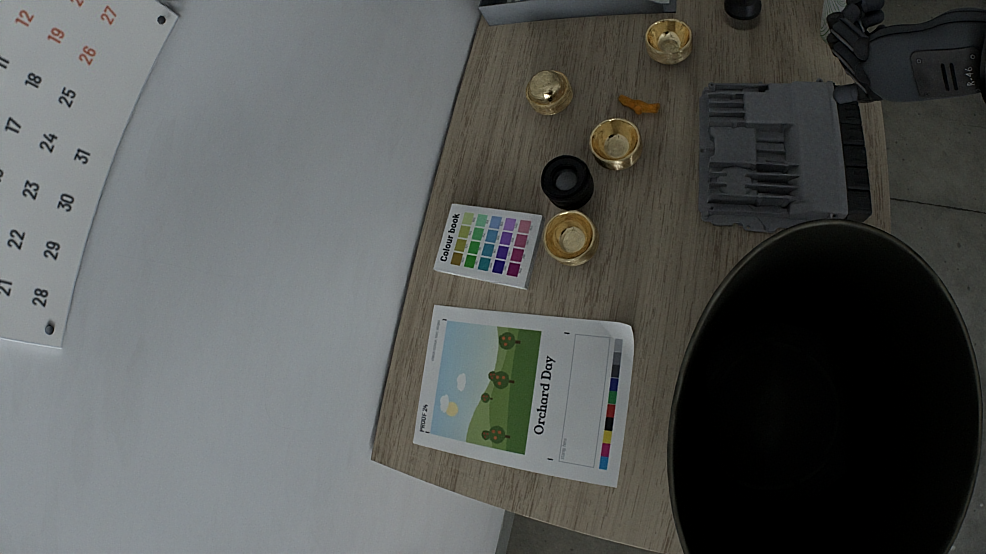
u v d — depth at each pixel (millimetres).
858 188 458
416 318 683
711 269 544
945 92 177
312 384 545
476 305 651
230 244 418
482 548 1166
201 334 395
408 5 617
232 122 399
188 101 351
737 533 324
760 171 533
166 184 346
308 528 546
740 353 418
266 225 458
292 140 474
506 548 1360
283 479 505
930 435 230
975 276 1013
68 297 267
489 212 662
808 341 393
